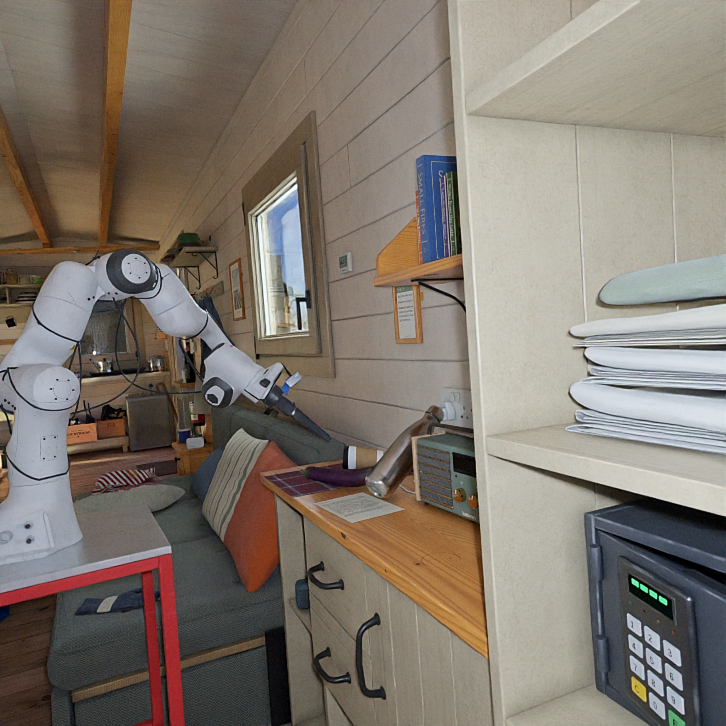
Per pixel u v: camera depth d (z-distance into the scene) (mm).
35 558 1202
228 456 2349
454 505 1141
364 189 1860
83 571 1142
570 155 665
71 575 1133
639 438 533
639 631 578
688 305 746
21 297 6644
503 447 596
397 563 941
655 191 719
